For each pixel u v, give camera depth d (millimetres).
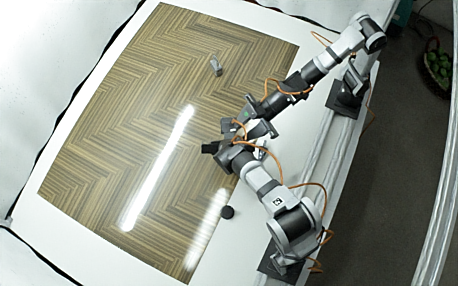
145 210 1095
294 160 1151
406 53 2299
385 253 1775
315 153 1128
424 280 237
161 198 1110
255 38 1344
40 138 1152
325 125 1169
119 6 1317
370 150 2017
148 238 1060
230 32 1359
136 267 1025
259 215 1085
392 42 2337
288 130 1193
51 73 1090
